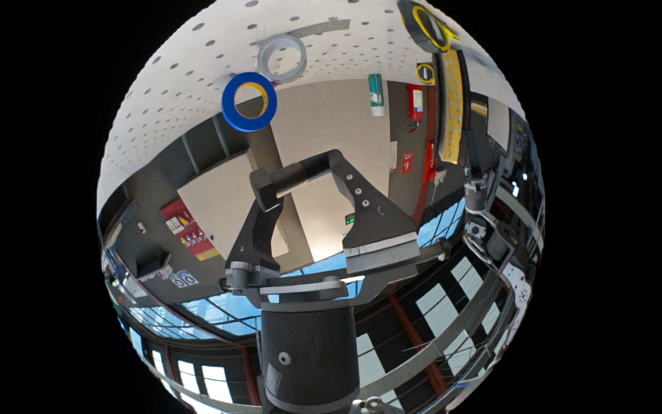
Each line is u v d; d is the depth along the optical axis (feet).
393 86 3.312
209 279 4.945
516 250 0.329
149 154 0.972
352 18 0.291
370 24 0.328
